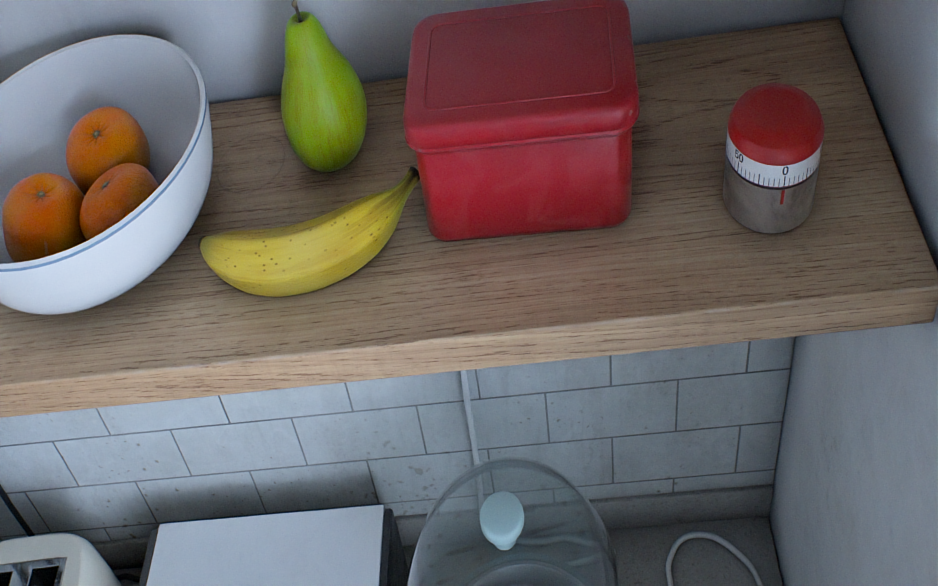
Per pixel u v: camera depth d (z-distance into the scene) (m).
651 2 0.752
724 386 1.019
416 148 0.610
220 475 1.130
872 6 0.688
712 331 0.607
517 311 0.619
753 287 0.601
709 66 0.735
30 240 0.663
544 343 0.616
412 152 0.729
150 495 1.157
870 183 0.638
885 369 0.712
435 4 0.756
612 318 0.604
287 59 0.689
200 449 1.099
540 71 0.614
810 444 0.946
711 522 1.164
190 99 0.733
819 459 0.916
